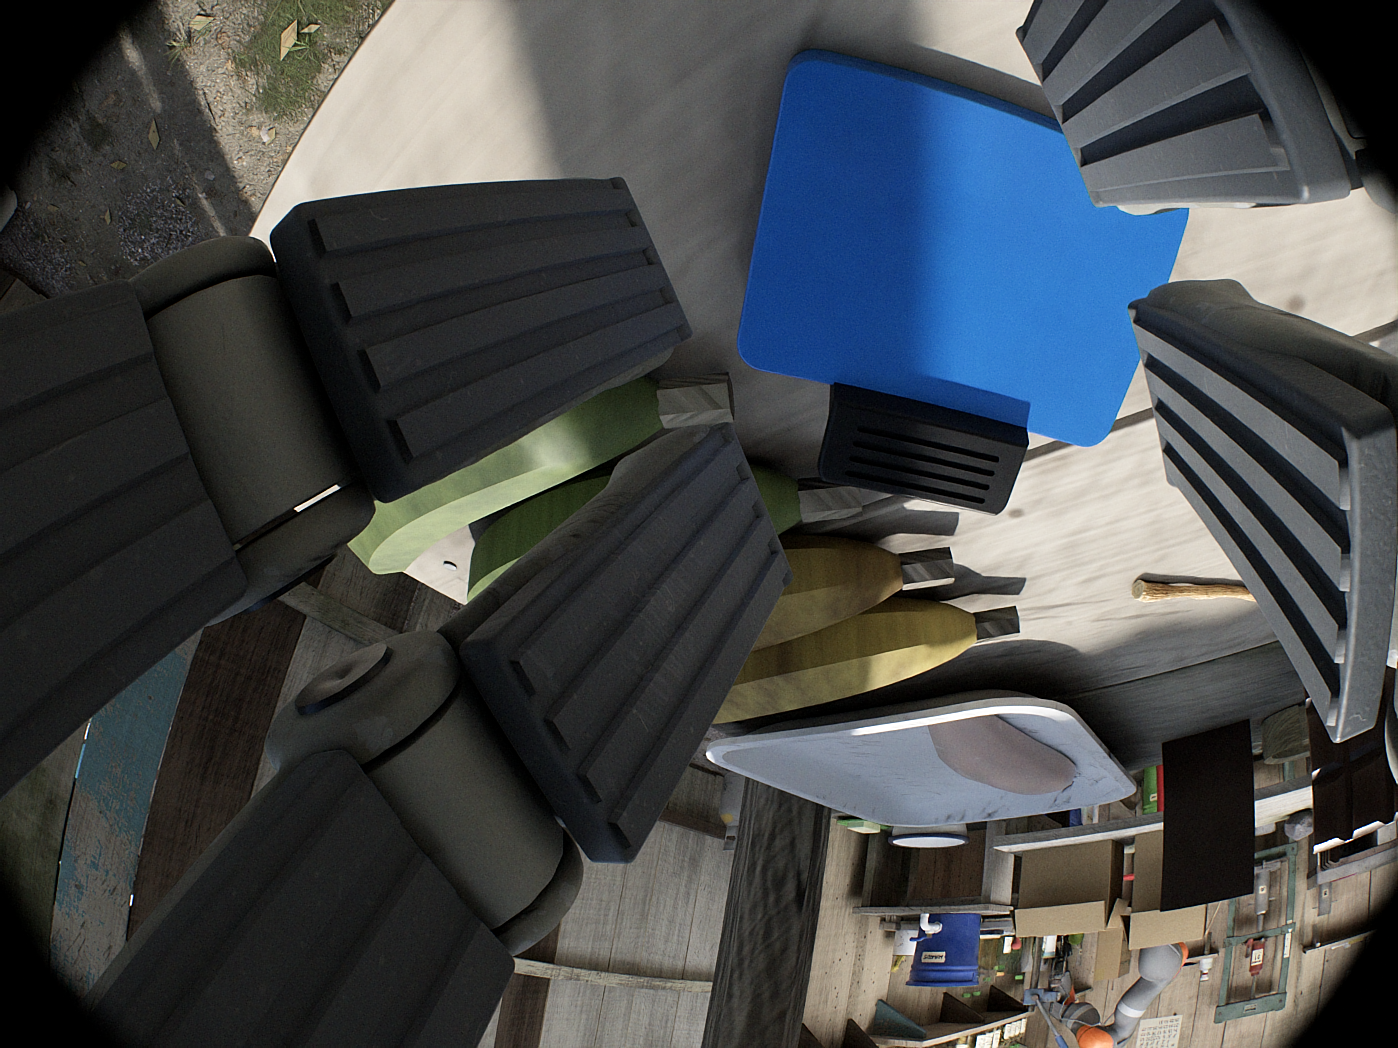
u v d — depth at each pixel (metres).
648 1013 3.165
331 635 1.859
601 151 0.135
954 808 0.534
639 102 0.124
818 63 0.104
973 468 0.147
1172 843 0.356
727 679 0.065
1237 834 0.319
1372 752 0.120
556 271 0.057
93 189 0.978
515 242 0.053
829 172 0.117
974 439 0.142
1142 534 0.216
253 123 0.908
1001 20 0.093
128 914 1.126
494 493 0.190
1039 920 1.396
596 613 0.051
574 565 0.052
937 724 0.367
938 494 0.150
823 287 0.132
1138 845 1.325
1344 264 0.104
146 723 1.360
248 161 0.981
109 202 1.021
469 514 0.203
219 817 1.443
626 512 0.059
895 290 0.130
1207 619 0.256
